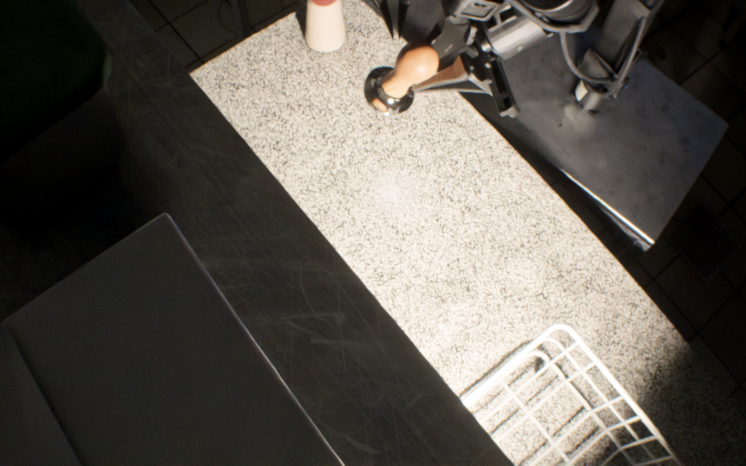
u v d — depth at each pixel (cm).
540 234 90.0
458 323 85.9
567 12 53.5
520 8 54.7
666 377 83.4
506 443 80.8
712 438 80.6
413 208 91.1
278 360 36.5
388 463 34.7
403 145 94.3
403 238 89.7
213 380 13.1
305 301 37.6
